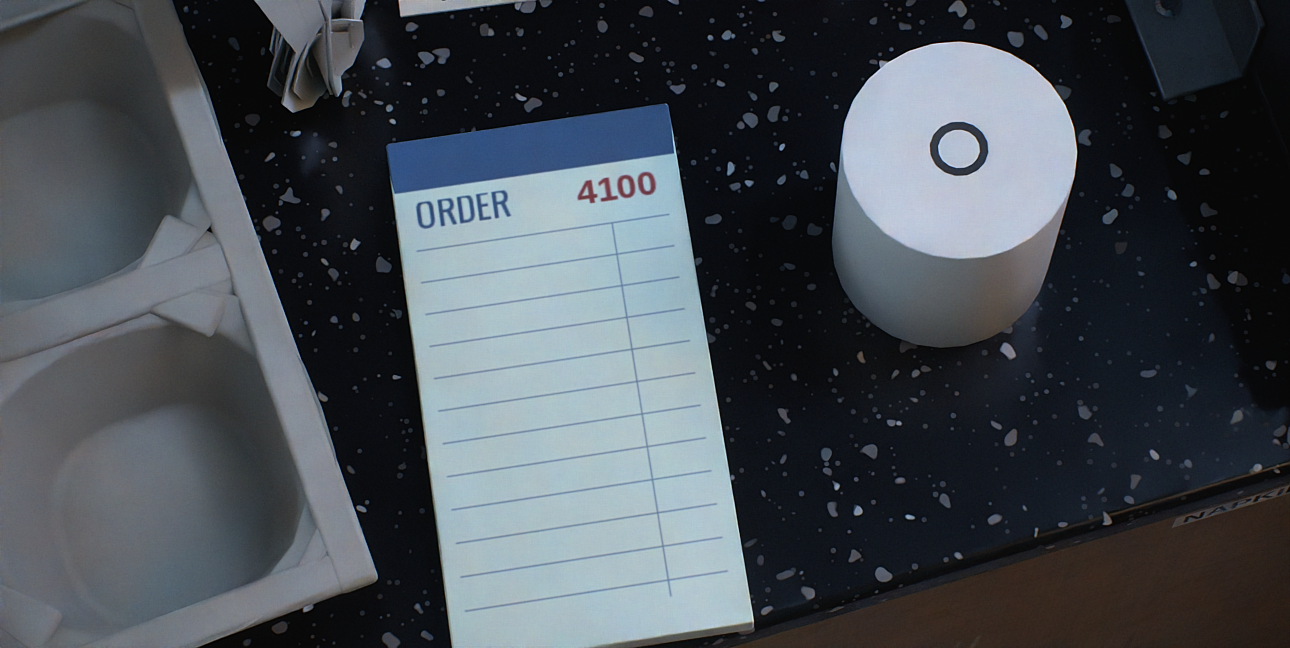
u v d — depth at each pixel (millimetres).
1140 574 1100
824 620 1024
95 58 991
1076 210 994
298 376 930
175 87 962
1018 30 1015
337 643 952
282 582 909
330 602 957
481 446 963
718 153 1003
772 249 992
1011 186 912
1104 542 1038
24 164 1004
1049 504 962
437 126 1008
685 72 1013
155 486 968
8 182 1002
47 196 1001
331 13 992
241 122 1010
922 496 964
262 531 962
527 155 994
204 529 963
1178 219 992
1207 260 988
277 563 917
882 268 934
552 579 948
